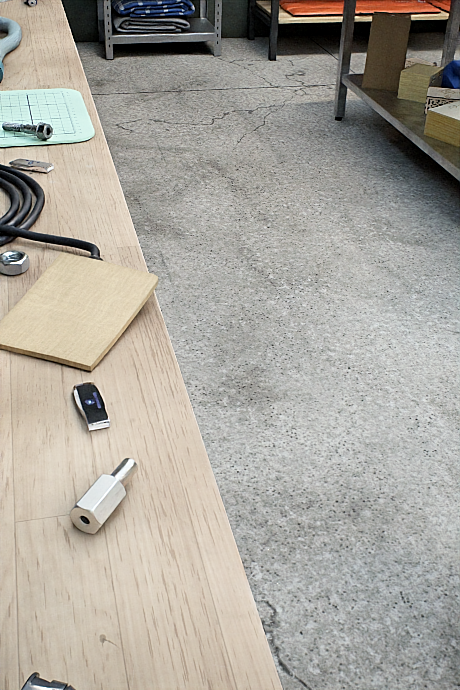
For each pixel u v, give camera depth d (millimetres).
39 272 614
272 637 1399
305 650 1380
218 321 2239
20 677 333
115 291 565
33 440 454
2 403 481
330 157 3293
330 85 4129
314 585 1494
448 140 2859
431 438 1850
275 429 1862
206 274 2458
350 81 3473
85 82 1021
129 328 553
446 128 2849
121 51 4569
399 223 2793
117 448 451
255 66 4385
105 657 341
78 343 524
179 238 2654
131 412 477
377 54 3315
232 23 4848
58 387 496
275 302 2332
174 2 4391
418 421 1899
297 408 1928
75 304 556
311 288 2404
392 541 1588
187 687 331
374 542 1585
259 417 1896
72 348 520
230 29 4864
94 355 514
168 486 427
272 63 4444
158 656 342
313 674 1342
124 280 573
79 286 570
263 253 2582
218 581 376
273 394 1971
